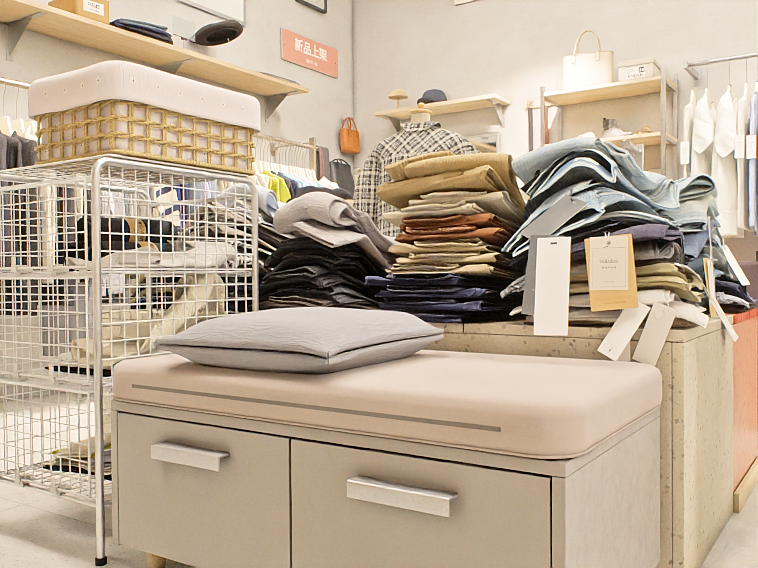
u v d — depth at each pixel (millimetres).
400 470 1013
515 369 1161
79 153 1526
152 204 1973
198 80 4257
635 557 1136
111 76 1434
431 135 3363
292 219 1794
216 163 1667
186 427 1249
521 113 4769
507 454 926
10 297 2874
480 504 946
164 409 1279
